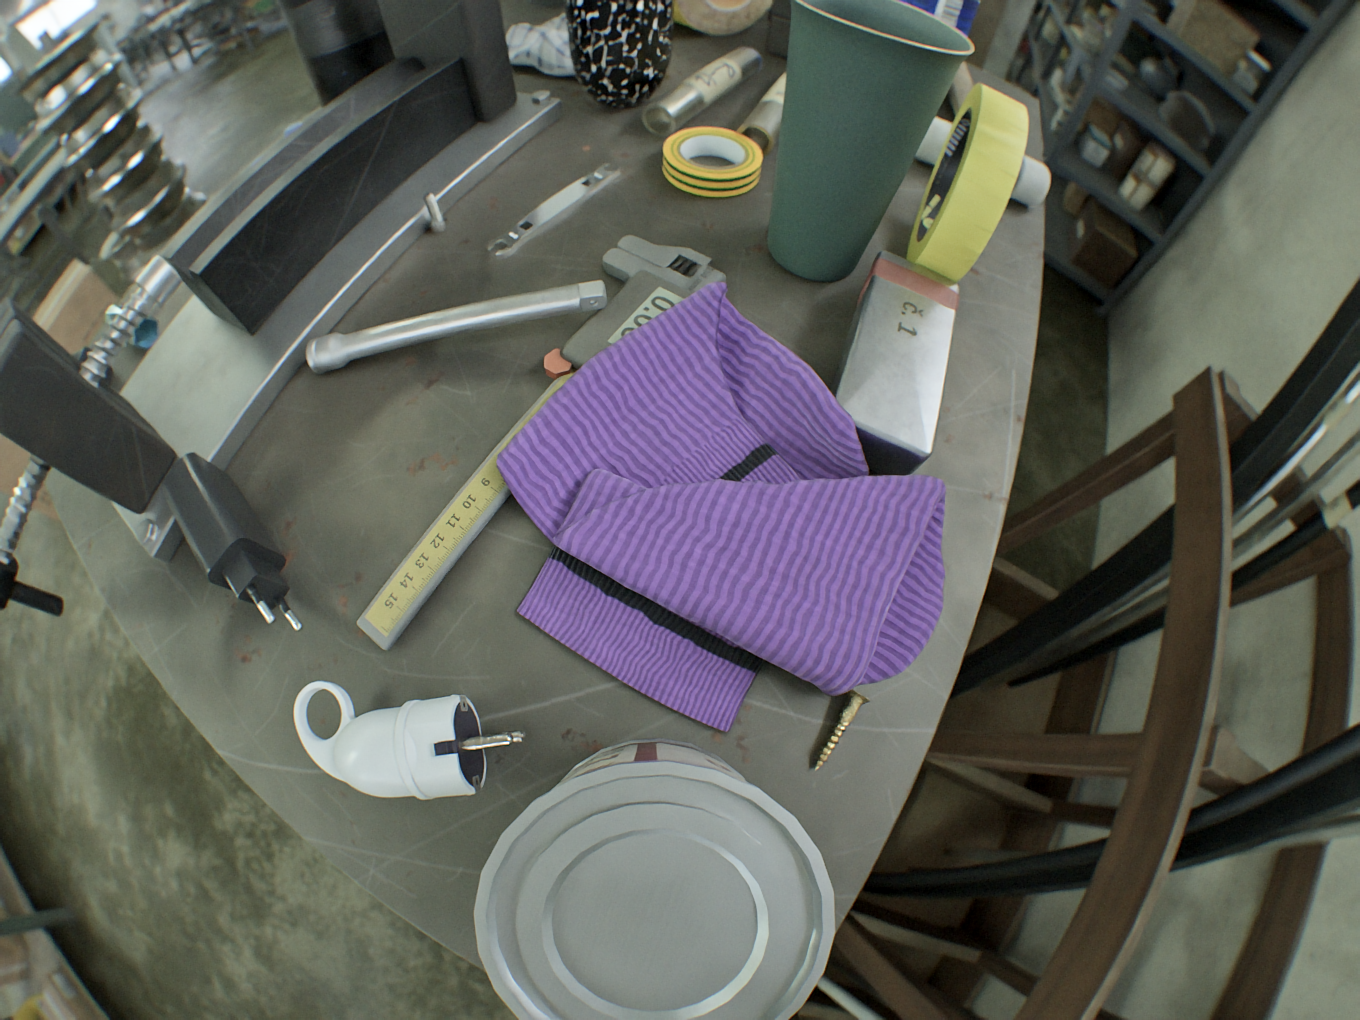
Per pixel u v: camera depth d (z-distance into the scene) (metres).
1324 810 0.135
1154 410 1.080
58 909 0.673
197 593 0.199
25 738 0.927
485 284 0.255
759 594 0.180
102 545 0.207
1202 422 0.384
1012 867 0.492
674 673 0.187
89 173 0.675
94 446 0.155
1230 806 0.230
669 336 0.211
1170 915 0.403
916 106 0.147
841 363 0.224
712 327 0.209
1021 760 0.516
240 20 2.355
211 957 0.796
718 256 0.261
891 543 0.188
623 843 0.110
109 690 1.035
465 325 0.225
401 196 0.265
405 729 0.154
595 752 0.182
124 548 0.206
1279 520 0.374
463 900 0.162
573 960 0.100
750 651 0.179
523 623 0.198
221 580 0.174
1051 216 1.536
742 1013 0.092
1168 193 1.057
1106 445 1.302
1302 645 0.388
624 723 0.186
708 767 0.115
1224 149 0.672
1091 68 0.866
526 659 0.194
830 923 0.099
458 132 0.282
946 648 0.194
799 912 0.104
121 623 0.192
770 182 0.285
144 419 0.210
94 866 0.822
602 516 0.193
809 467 0.212
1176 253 1.045
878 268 0.224
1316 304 0.415
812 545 0.187
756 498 0.193
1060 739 0.466
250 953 0.825
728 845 0.108
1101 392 1.369
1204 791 0.492
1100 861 0.294
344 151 0.218
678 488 0.196
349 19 0.244
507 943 0.101
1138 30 0.998
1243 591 0.531
